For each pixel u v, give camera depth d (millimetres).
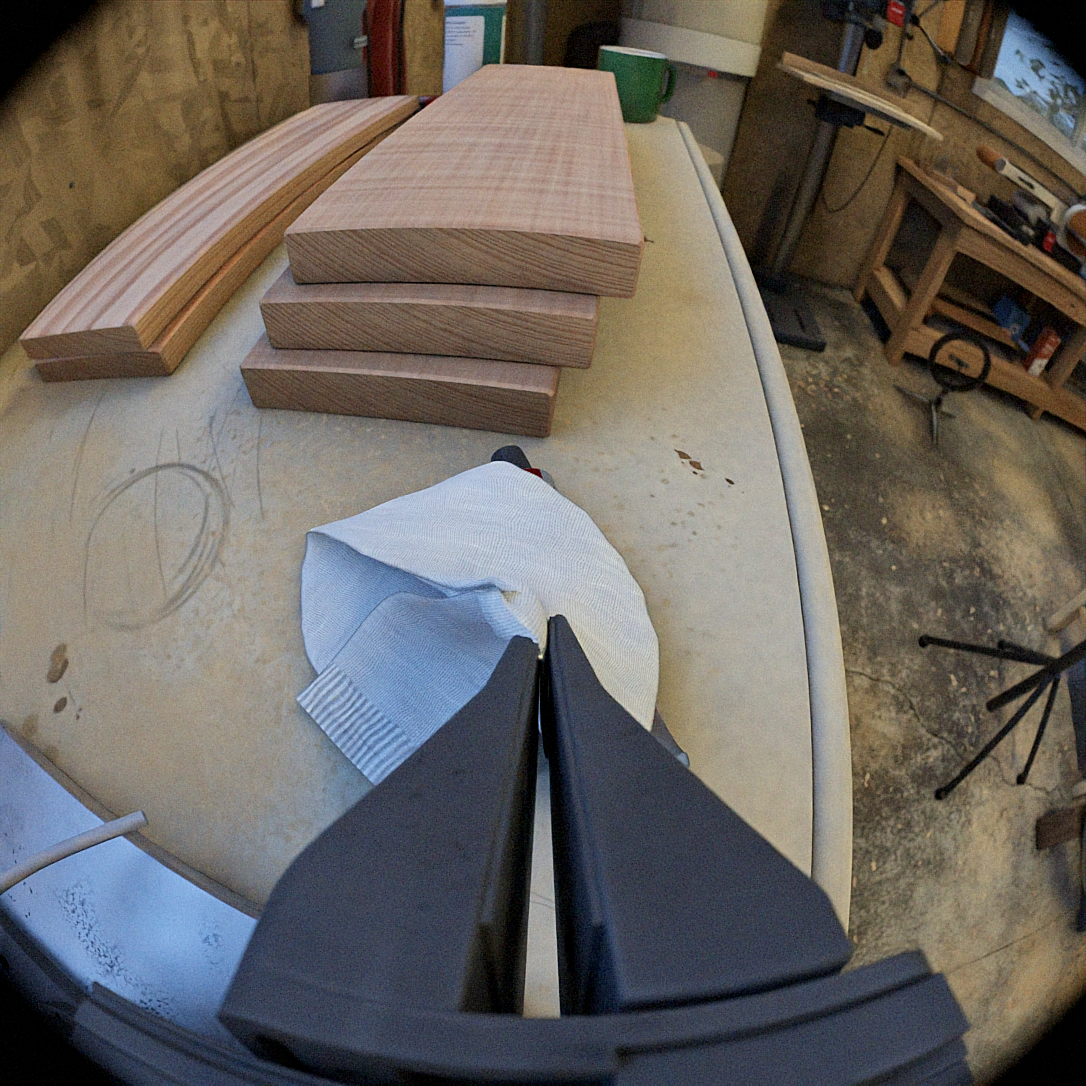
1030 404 1833
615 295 184
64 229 266
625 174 205
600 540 163
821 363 1758
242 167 311
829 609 181
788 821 139
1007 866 824
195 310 230
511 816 54
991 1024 556
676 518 196
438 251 173
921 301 1565
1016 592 1283
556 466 205
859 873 864
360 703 147
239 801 130
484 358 199
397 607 135
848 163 1622
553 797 85
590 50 1200
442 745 63
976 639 1186
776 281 1866
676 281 290
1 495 176
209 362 230
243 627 160
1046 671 823
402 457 202
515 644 91
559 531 160
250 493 189
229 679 150
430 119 253
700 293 285
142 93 273
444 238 168
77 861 94
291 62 483
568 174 199
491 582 110
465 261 176
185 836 120
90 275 225
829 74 1084
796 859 132
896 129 1414
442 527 156
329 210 172
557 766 76
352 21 376
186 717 141
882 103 1046
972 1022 580
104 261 234
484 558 149
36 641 143
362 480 195
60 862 92
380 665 149
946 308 1671
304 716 147
